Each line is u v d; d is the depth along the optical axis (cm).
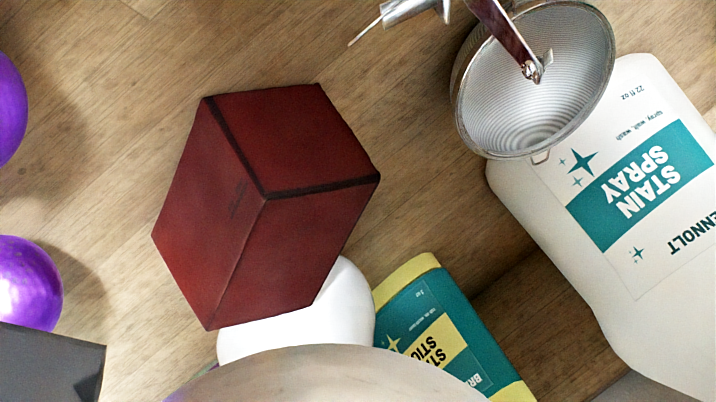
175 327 52.0
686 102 52.8
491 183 54.7
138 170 41.6
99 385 8.9
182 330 52.6
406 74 45.9
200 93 40.1
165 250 44.1
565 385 64.0
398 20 34.0
